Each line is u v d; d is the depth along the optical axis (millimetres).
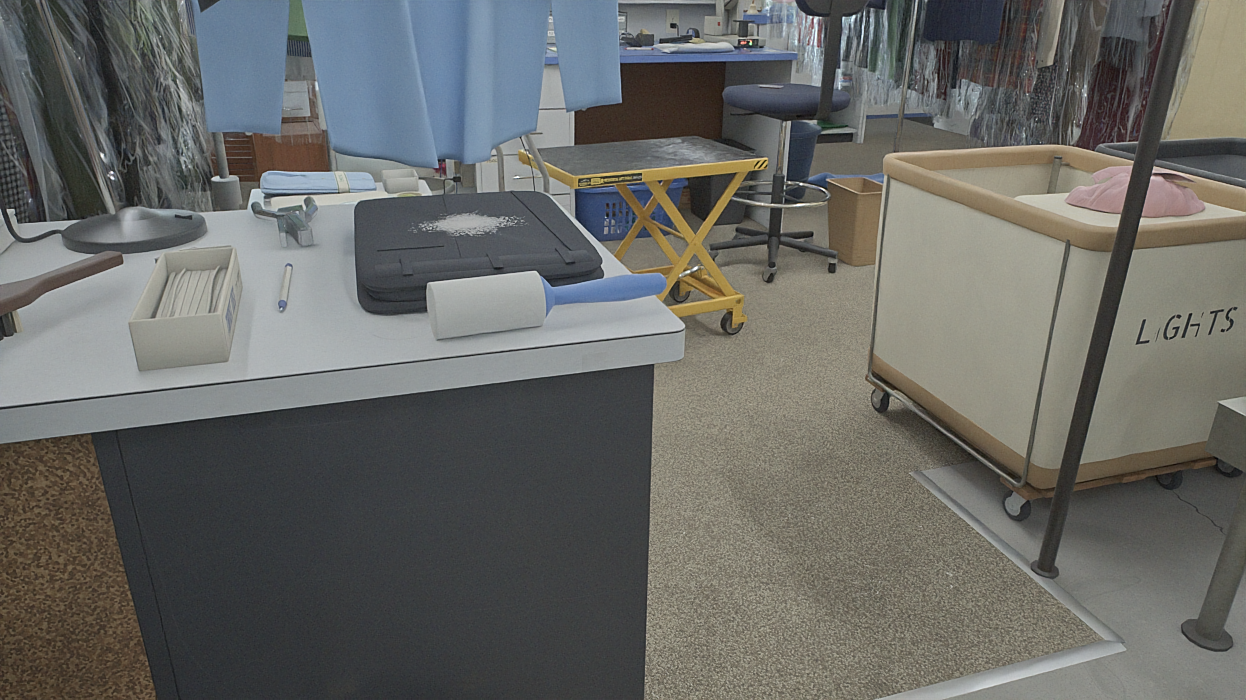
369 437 803
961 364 2196
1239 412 1590
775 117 3650
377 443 807
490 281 815
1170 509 2209
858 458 2416
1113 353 1887
